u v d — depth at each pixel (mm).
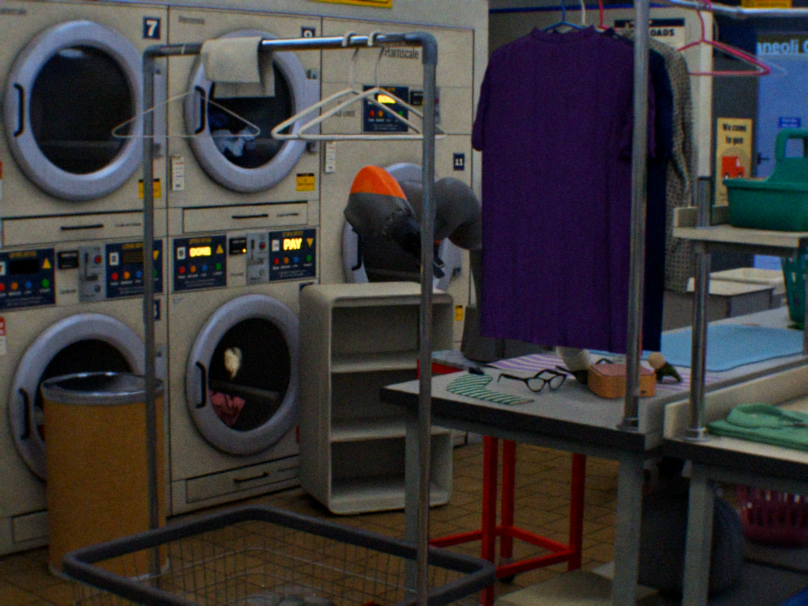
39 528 4910
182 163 5237
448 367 4247
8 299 4731
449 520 5420
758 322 4583
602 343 3072
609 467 6275
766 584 3878
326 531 3014
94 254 4988
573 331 3115
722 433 2888
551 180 3109
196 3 5219
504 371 3635
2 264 4698
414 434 3399
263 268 5609
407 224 3455
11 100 4619
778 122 13519
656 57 2985
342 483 5732
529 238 3161
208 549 4994
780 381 3224
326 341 5359
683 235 2804
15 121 4637
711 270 7609
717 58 7462
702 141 7402
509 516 4636
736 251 2746
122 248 5079
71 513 4550
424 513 2477
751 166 7853
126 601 4412
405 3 6081
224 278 5462
